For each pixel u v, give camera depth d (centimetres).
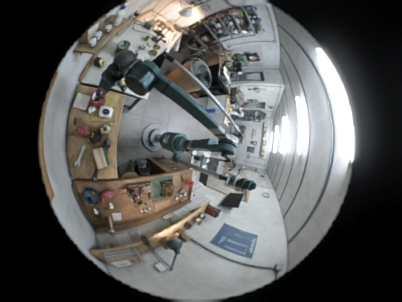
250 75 223.1
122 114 110.0
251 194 171.3
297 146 104.5
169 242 30.4
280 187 143.6
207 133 325.2
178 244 30.5
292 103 122.3
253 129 493.6
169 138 113.2
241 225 80.9
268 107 323.4
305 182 53.1
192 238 60.4
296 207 49.1
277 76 159.1
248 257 26.2
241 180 57.8
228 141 47.5
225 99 246.7
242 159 530.3
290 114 144.5
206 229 77.8
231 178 66.6
